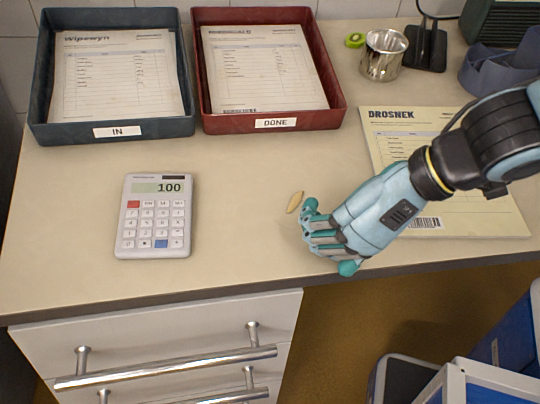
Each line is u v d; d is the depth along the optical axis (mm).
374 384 1200
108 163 786
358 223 578
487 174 507
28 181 750
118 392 850
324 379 1357
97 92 876
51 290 640
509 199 795
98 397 850
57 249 679
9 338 1015
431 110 924
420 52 997
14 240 683
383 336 1451
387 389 1169
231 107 869
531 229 768
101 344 707
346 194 784
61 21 977
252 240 713
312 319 1466
